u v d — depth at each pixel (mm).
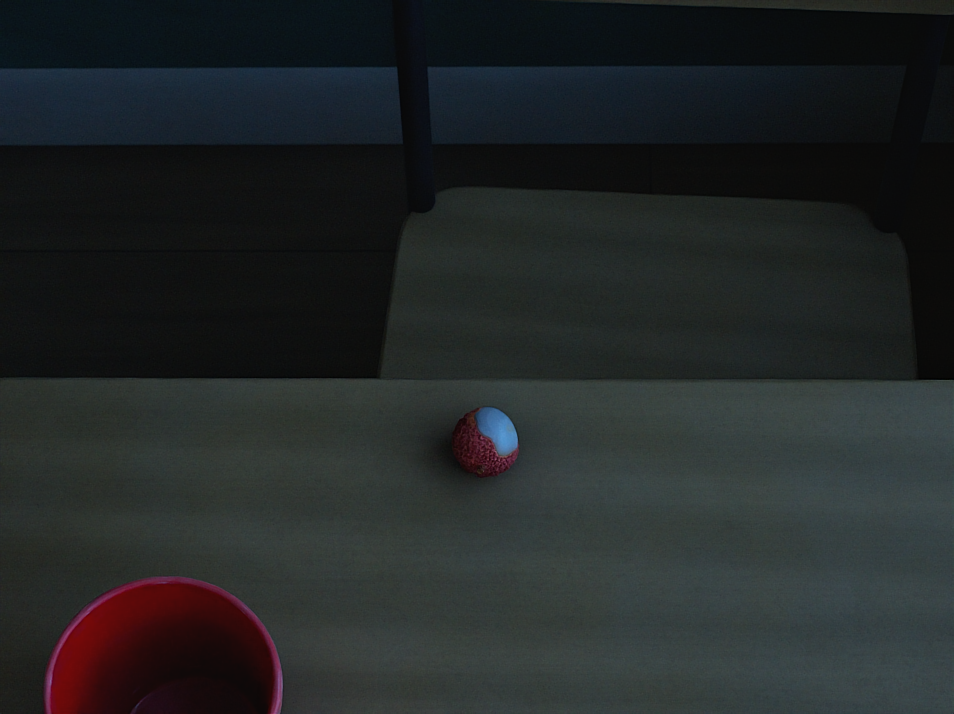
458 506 1011
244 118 1990
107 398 1049
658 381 1043
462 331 1390
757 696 956
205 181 2011
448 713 957
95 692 917
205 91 1951
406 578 992
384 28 1865
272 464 1027
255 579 995
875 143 2005
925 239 1947
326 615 984
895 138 1344
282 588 992
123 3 1840
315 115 1983
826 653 965
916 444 1020
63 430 1041
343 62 1914
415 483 1018
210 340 1918
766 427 1027
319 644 976
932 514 1000
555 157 2010
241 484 1021
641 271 1409
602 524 1003
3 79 1942
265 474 1024
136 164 2024
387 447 1029
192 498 1018
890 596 979
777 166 1996
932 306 1909
